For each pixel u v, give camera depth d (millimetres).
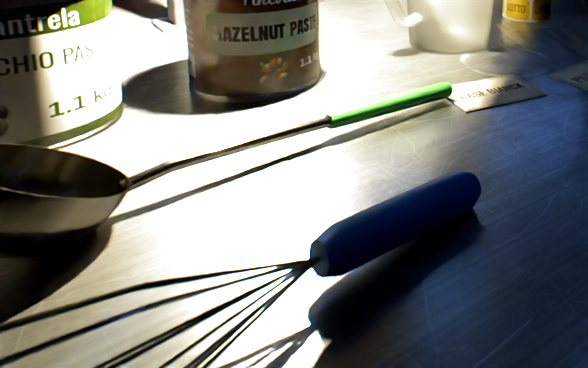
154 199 382
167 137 459
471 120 502
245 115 498
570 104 546
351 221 309
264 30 515
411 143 458
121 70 588
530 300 305
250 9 506
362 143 456
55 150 372
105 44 463
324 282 312
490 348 276
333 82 574
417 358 270
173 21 725
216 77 519
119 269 323
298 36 538
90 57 450
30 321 234
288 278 288
